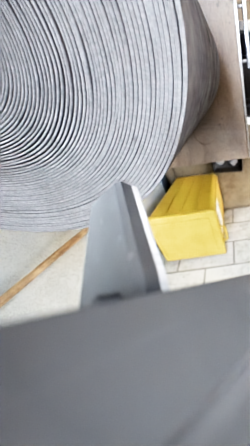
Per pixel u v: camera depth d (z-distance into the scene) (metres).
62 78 0.100
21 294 0.489
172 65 0.103
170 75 0.105
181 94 0.112
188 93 0.116
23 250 0.508
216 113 0.492
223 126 0.513
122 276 0.052
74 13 0.086
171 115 0.119
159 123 0.120
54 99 0.105
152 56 0.100
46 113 0.109
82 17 0.087
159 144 0.128
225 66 0.434
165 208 1.177
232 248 1.422
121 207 0.069
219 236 1.214
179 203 1.215
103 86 0.104
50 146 0.121
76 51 0.094
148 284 0.051
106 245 0.062
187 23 0.103
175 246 1.216
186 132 0.154
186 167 1.548
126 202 0.072
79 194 0.142
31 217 0.150
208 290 0.053
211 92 0.282
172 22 0.092
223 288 0.060
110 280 0.054
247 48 0.491
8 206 0.141
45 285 0.552
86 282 0.059
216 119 0.500
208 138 0.527
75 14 0.086
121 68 0.100
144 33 0.094
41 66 0.096
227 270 1.261
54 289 0.576
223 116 0.498
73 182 0.136
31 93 0.102
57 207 0.147
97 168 0.132
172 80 0.107
